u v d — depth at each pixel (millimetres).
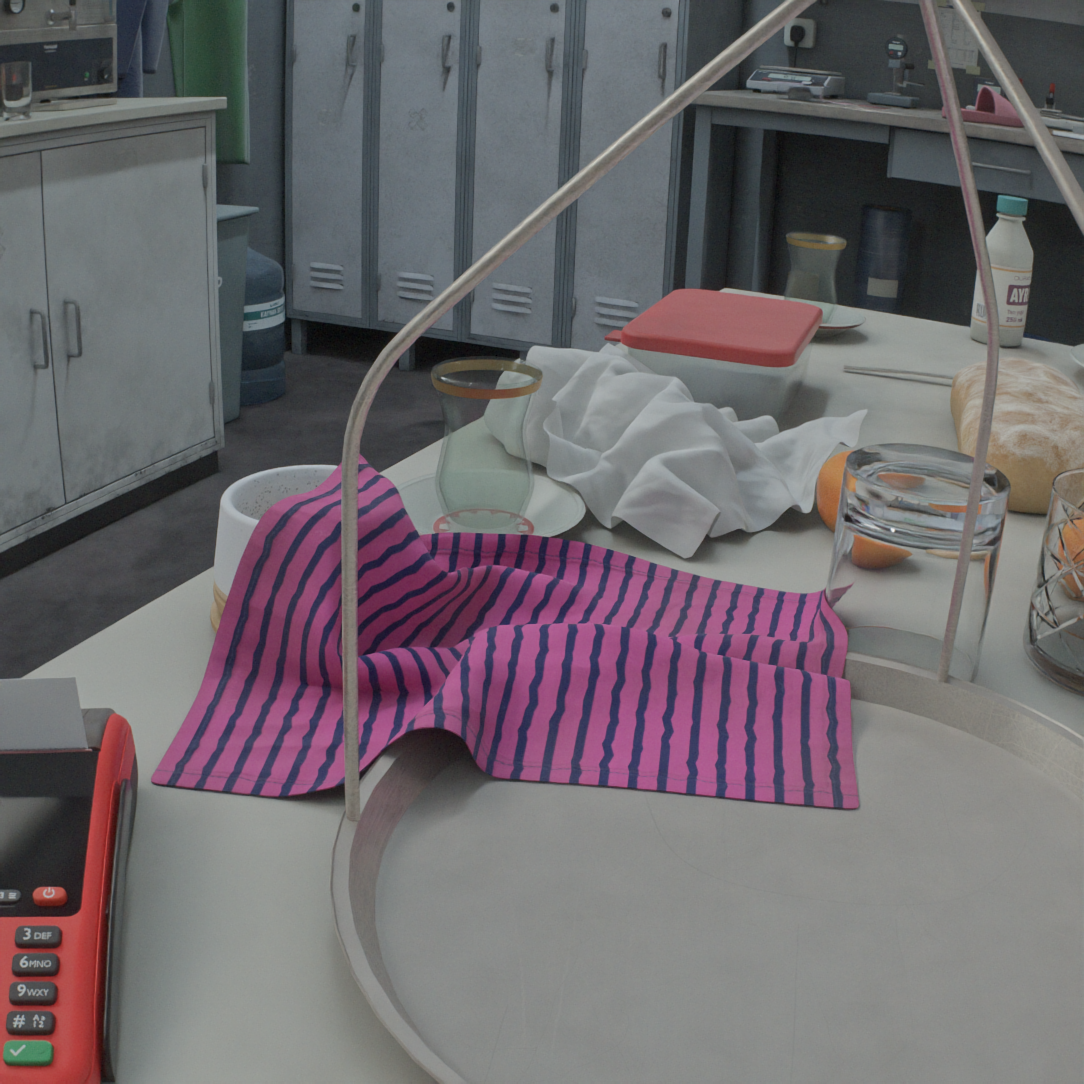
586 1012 353
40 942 326
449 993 358
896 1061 334
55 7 2316
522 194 3351
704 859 425
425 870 414
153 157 2409
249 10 3331
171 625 576
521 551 640
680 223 3217
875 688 527
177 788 453
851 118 2690
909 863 424
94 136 2238
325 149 3565
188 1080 319
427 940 380
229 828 433
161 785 454
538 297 3442
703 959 377
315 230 3680
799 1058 336
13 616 2146
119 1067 321
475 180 3396
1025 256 1157
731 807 455
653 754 486
